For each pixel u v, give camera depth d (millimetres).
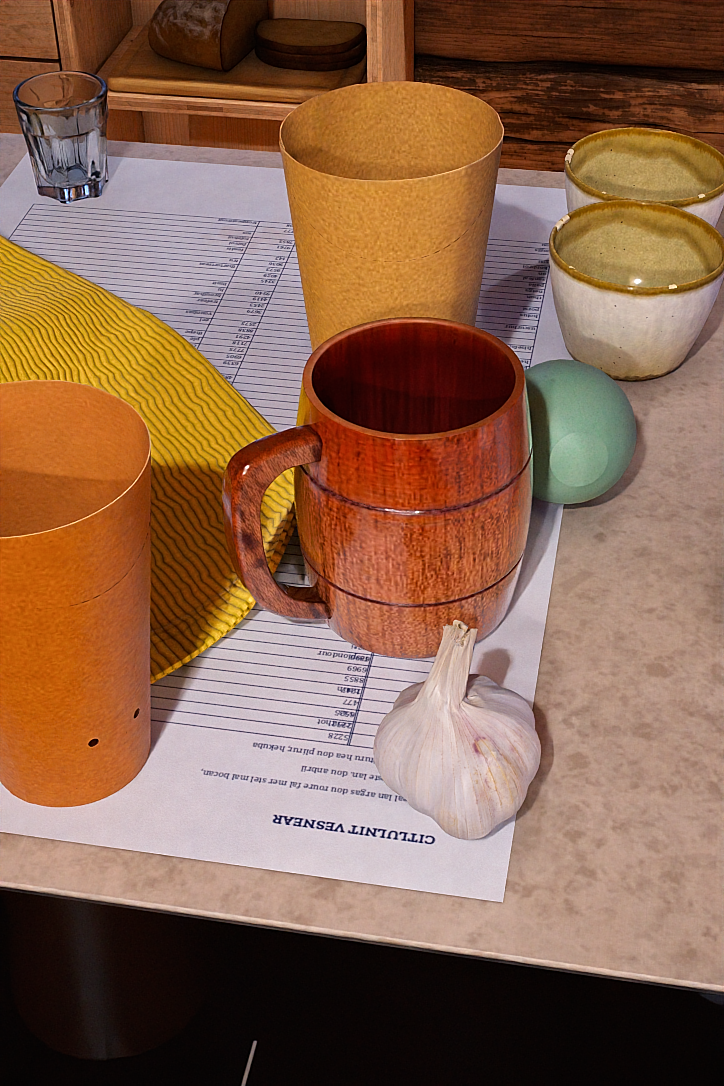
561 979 515
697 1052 494
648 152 853
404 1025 503
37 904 542
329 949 526
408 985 514
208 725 603
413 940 528
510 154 2303
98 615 515
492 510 585
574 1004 508
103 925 535
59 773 559
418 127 701
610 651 631
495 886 543
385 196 628
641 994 510
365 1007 509
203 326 817
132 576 521
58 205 919
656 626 642
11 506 567
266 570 598
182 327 817
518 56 2217
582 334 759
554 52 2203
